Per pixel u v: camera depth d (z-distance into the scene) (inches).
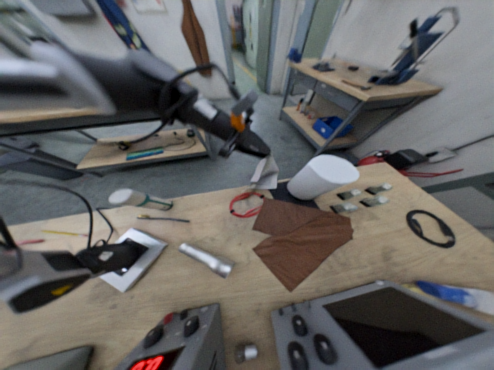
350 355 5.56
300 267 11.13
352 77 40.46
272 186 16.09
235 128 7.40
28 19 126.28
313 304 9.08
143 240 12.27
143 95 5.27
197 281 10.76
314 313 8.26
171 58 80.74
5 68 3.06
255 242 12.52
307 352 6.03
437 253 11.62
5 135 34.69
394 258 11.46
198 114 6.59
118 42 70.41
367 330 6.47
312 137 59.66
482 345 5.01
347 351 5.74
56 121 32.44
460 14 28.58
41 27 131.88
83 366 7.87
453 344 5.22
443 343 5.31
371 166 18.37
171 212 14.66
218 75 94.50
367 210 14.29
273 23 77.12
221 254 11.95
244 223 13.69
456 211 37.63
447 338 5.45
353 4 46.30
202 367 5.86
